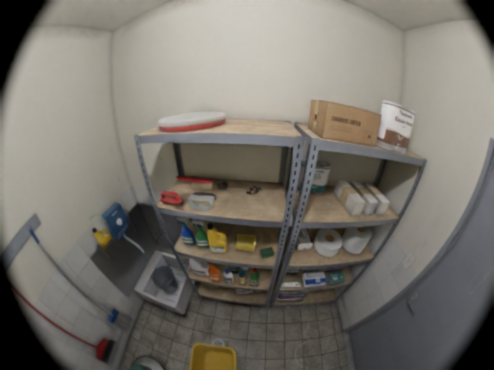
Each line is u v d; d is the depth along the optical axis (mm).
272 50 735
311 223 766
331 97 828
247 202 902
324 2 536
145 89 852
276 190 1027
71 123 506
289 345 997
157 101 896
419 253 525
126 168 1174
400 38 518
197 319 1196
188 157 1083
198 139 603
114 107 903
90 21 287
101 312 566
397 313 549
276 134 585
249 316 1299
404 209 696
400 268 655
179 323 1107
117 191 1064
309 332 1100
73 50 307
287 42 703
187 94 877
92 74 574
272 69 789
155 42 694
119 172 1086
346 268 1290
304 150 1003
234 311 1341
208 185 990
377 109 812
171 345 860
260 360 866
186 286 1360
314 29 643
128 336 740
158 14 588
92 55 499
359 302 982
